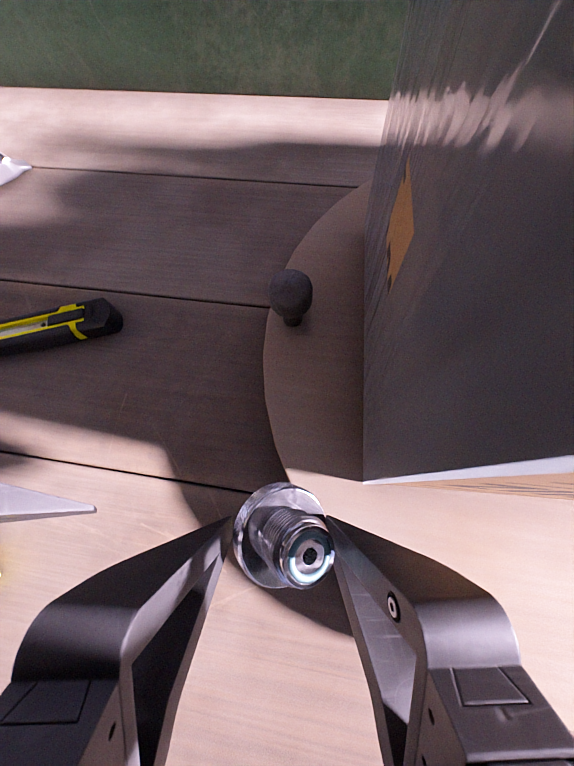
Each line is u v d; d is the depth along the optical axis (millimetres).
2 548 234
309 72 382
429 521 184
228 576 220
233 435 256
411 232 113
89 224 347
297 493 127
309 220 333
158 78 412
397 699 76
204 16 349
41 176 379
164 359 283
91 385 278
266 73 389
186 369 279
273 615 211
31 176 380
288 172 360
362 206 274
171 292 309
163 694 74
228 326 292
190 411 265
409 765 62
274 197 347
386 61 362
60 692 51
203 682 200
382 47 351
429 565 79
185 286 311
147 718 72
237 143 382
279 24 346
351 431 205
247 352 282
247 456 249
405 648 86
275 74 389
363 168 357
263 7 335
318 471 197
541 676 157
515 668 56
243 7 338
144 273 319
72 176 376
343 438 204
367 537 101
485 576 173
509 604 168
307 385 218
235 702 196
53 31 382
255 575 116
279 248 322
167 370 279
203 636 209
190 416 263
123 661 54
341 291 244
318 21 339
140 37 375
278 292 195
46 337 276
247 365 277
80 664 53
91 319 277
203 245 328
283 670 200
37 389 279
